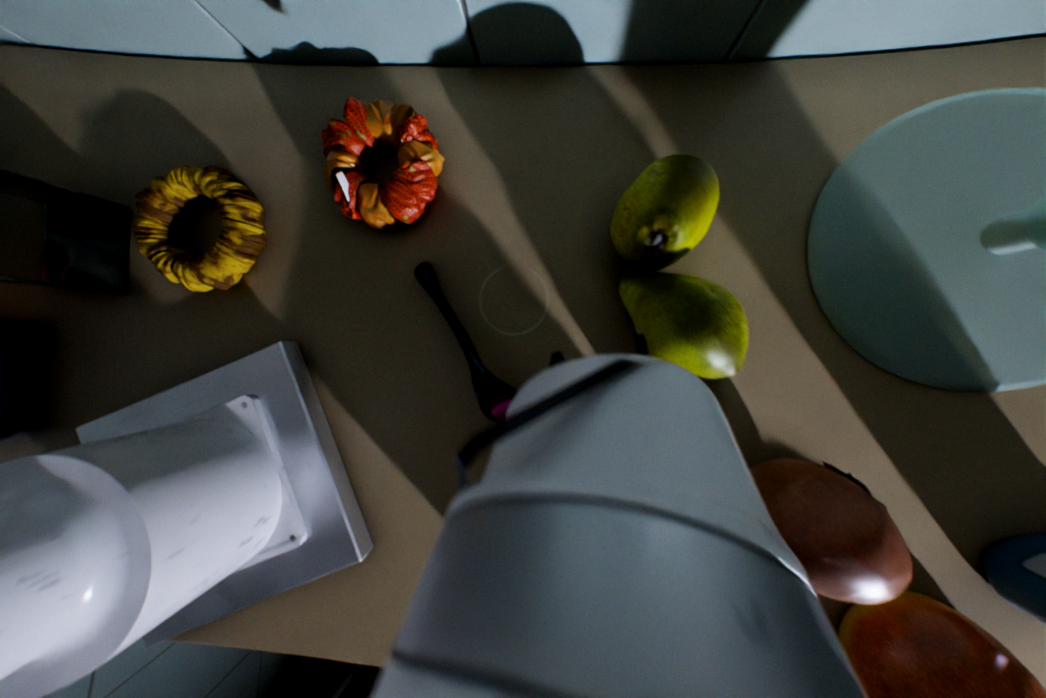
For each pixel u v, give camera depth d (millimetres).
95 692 554
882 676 192
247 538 208
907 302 205
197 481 186
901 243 205
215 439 211
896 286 205
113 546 160
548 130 236
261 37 240
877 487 214
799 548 159
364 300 249
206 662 714
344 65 252
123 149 268
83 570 154
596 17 205
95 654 162
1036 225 173
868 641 199
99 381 269
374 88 249
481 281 240
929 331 204
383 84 248
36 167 274
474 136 241
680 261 227
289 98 255
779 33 208
